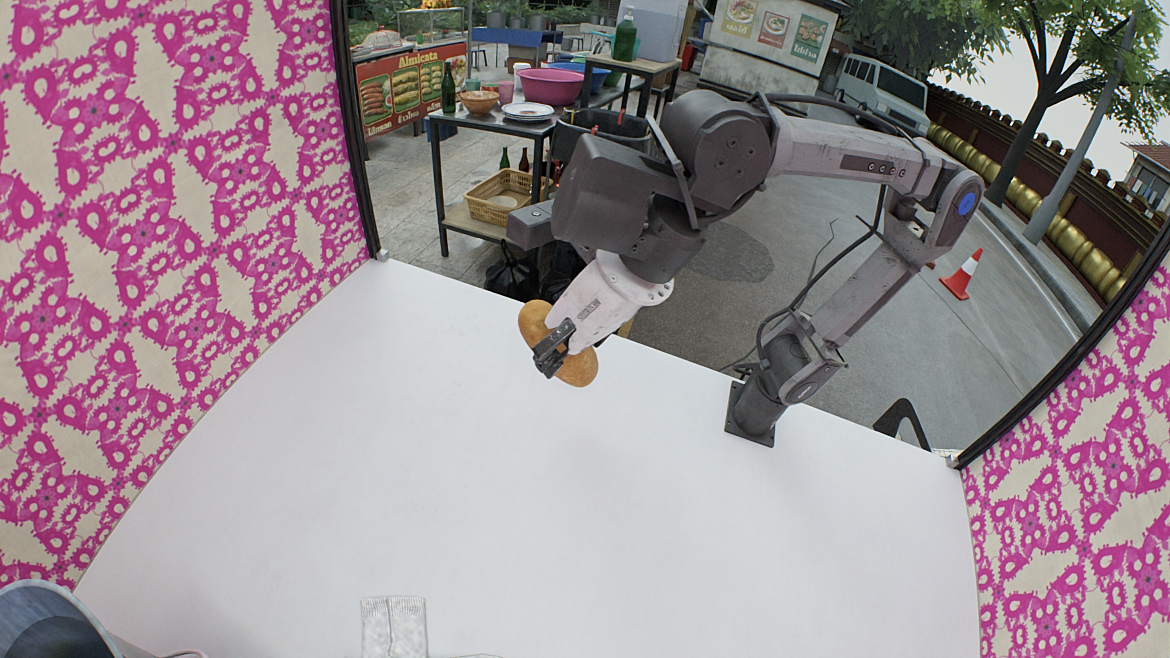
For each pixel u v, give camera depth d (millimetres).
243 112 365
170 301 360
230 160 379
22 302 164
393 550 393
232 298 459
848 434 570
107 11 140
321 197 561
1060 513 282
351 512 413
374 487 439
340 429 483
